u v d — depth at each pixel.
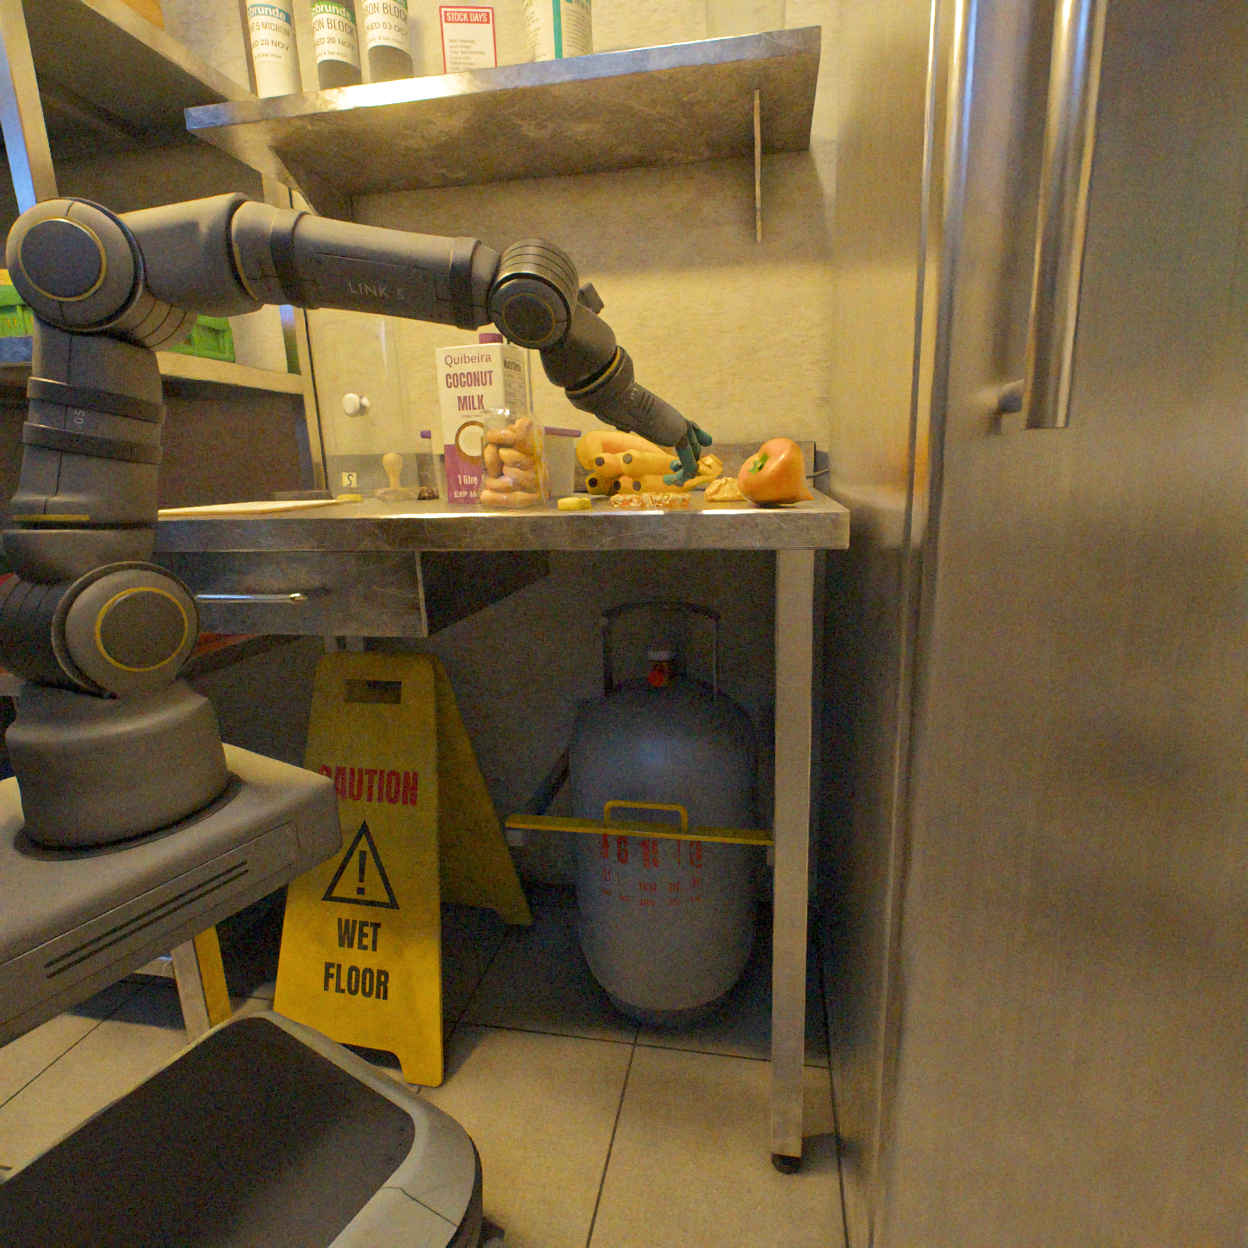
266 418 1.309
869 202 0.658
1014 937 0.455
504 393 0.792
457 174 1.105
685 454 0.620
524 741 1.367
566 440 1.022
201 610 0.816
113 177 1.255
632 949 0.998
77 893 0.439
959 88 0.359
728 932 1.020
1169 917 0.434
